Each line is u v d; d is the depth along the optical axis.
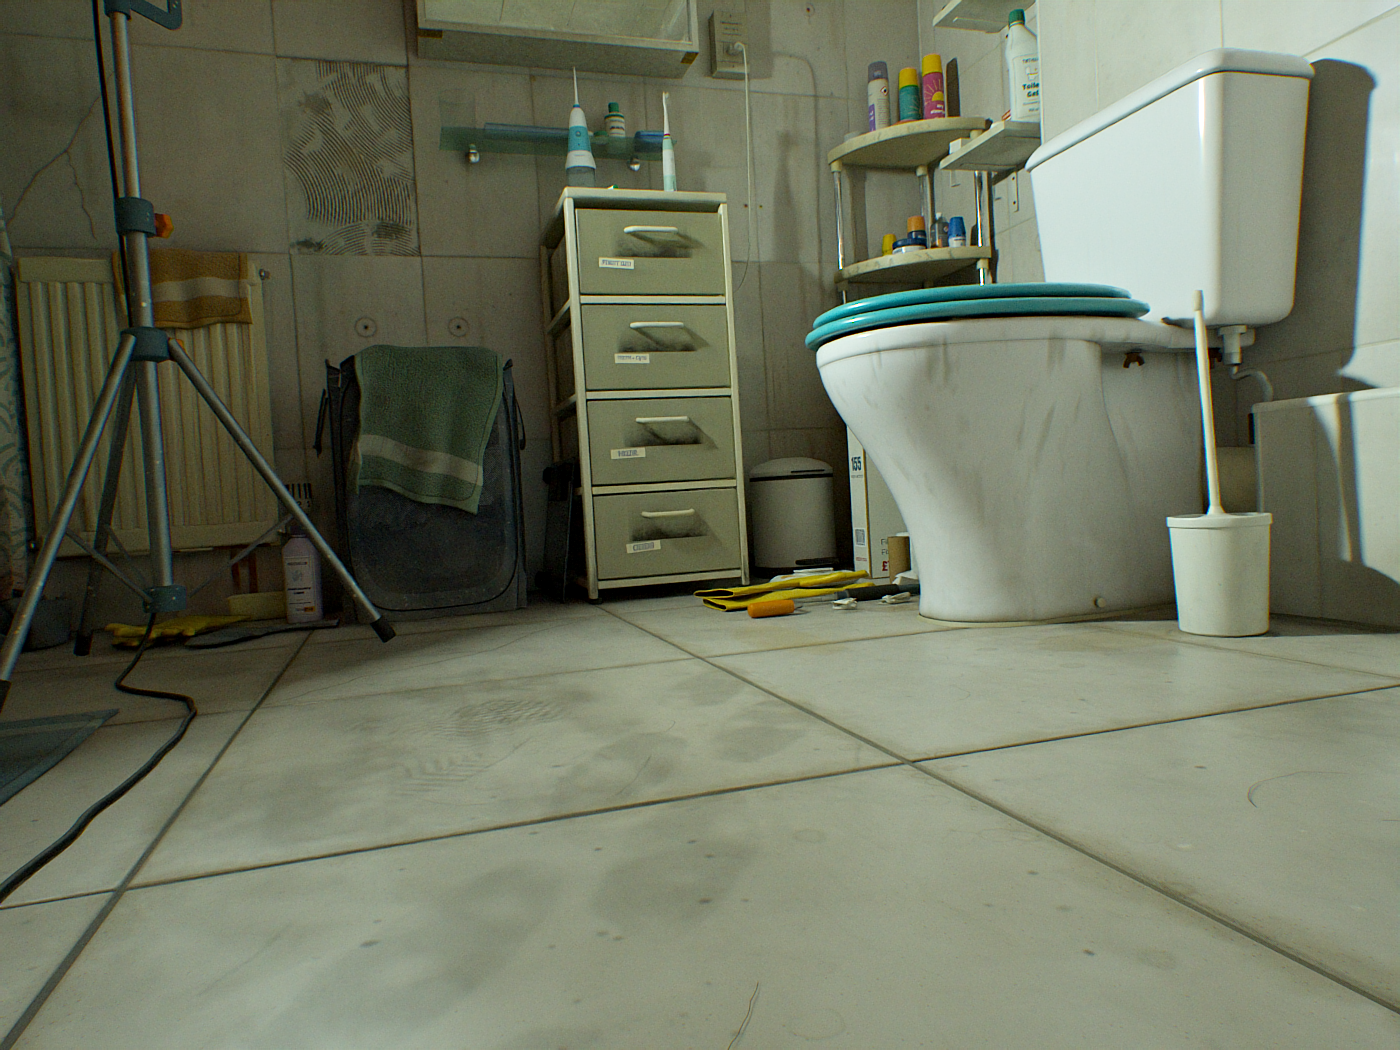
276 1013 0.405
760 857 0.542
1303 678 0.902
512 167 2.199
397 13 2.121
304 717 0.990
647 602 1.861
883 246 2.408
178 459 1.947
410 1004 0.405
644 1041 0.367
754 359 2.383
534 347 2.219
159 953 0.468
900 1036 0.360
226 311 1.959
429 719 0.945
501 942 0.457
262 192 2.043
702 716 0.889
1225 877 0.482
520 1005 0.399
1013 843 0.541
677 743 0.799
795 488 2.152
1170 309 1.377
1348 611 1.176
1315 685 0.872
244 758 0.837
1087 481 1.319
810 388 2.430
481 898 0.509
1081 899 0.466
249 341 1.983
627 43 2.129
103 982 0.442
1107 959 0.408
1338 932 0.421
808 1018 0.376
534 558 2.223
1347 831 0.532
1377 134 1.267
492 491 1.898
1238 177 1.297
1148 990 0.383
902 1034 0.362
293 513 1.410
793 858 0.538
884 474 1.384
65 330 1.890
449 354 1.781
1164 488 1.397
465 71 2.167
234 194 2.027
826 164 2.436
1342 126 1.312
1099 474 1.328
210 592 2.020
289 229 2.067
